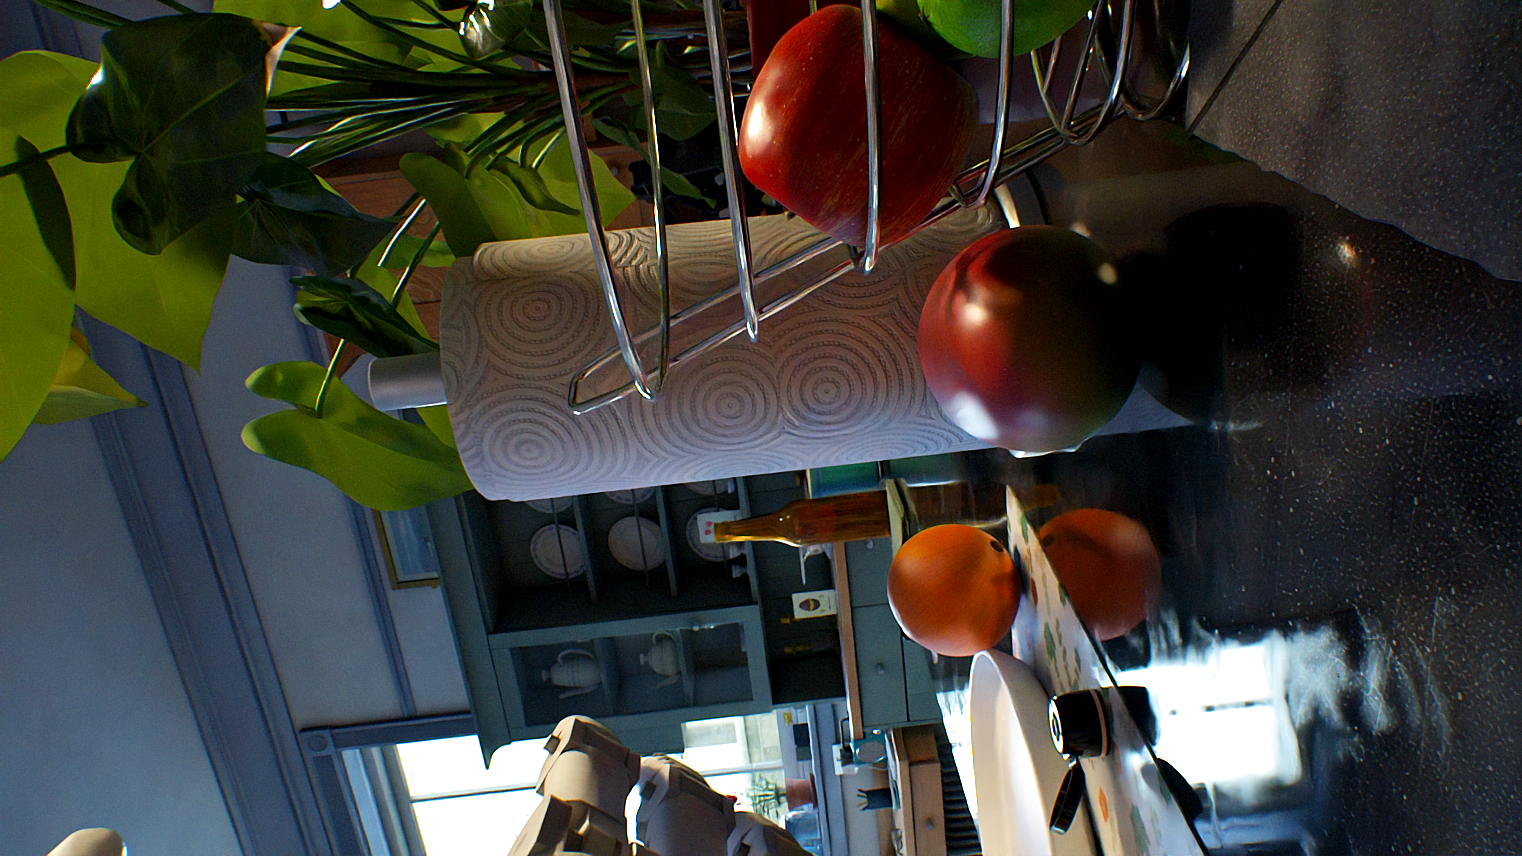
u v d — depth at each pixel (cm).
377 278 77.2
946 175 38.8
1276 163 27.1
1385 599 27.9
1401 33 21.4
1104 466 50.7
